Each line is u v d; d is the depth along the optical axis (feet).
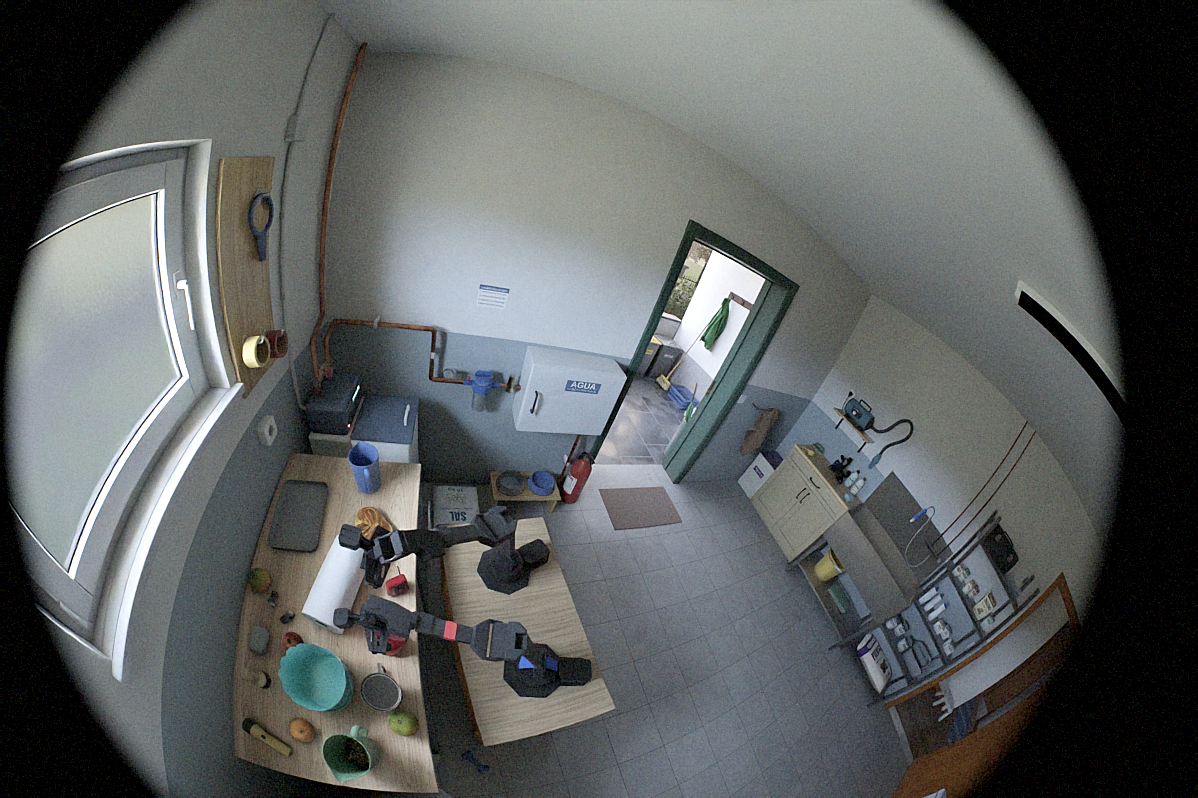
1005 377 2.157
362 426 4.160
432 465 6.922
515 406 6.176
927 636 3.464
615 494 8.758
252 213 1.529
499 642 1.989
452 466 7.089
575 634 3.320
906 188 1.453
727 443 9.322
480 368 5.714
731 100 2.092
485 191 3.837
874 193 2.068
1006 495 2.355
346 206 3.333
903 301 4.916
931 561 4.273
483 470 7.408
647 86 2.528
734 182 4.337
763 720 3.971
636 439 11.225
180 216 0.835
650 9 1.028
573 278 5.057
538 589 3.704
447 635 1.882
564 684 2.747
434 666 4.088
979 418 3.497
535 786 2.725
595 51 1.963
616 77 2.510
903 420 5.697
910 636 4.019
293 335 3.195
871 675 4.145
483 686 2.531
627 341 6.106
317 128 1.987
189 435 1.391
